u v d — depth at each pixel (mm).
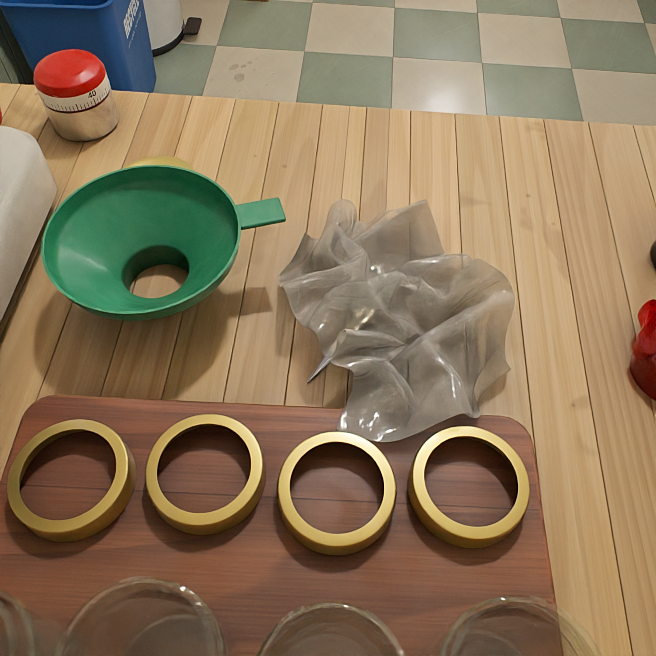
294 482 395
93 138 586
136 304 447
